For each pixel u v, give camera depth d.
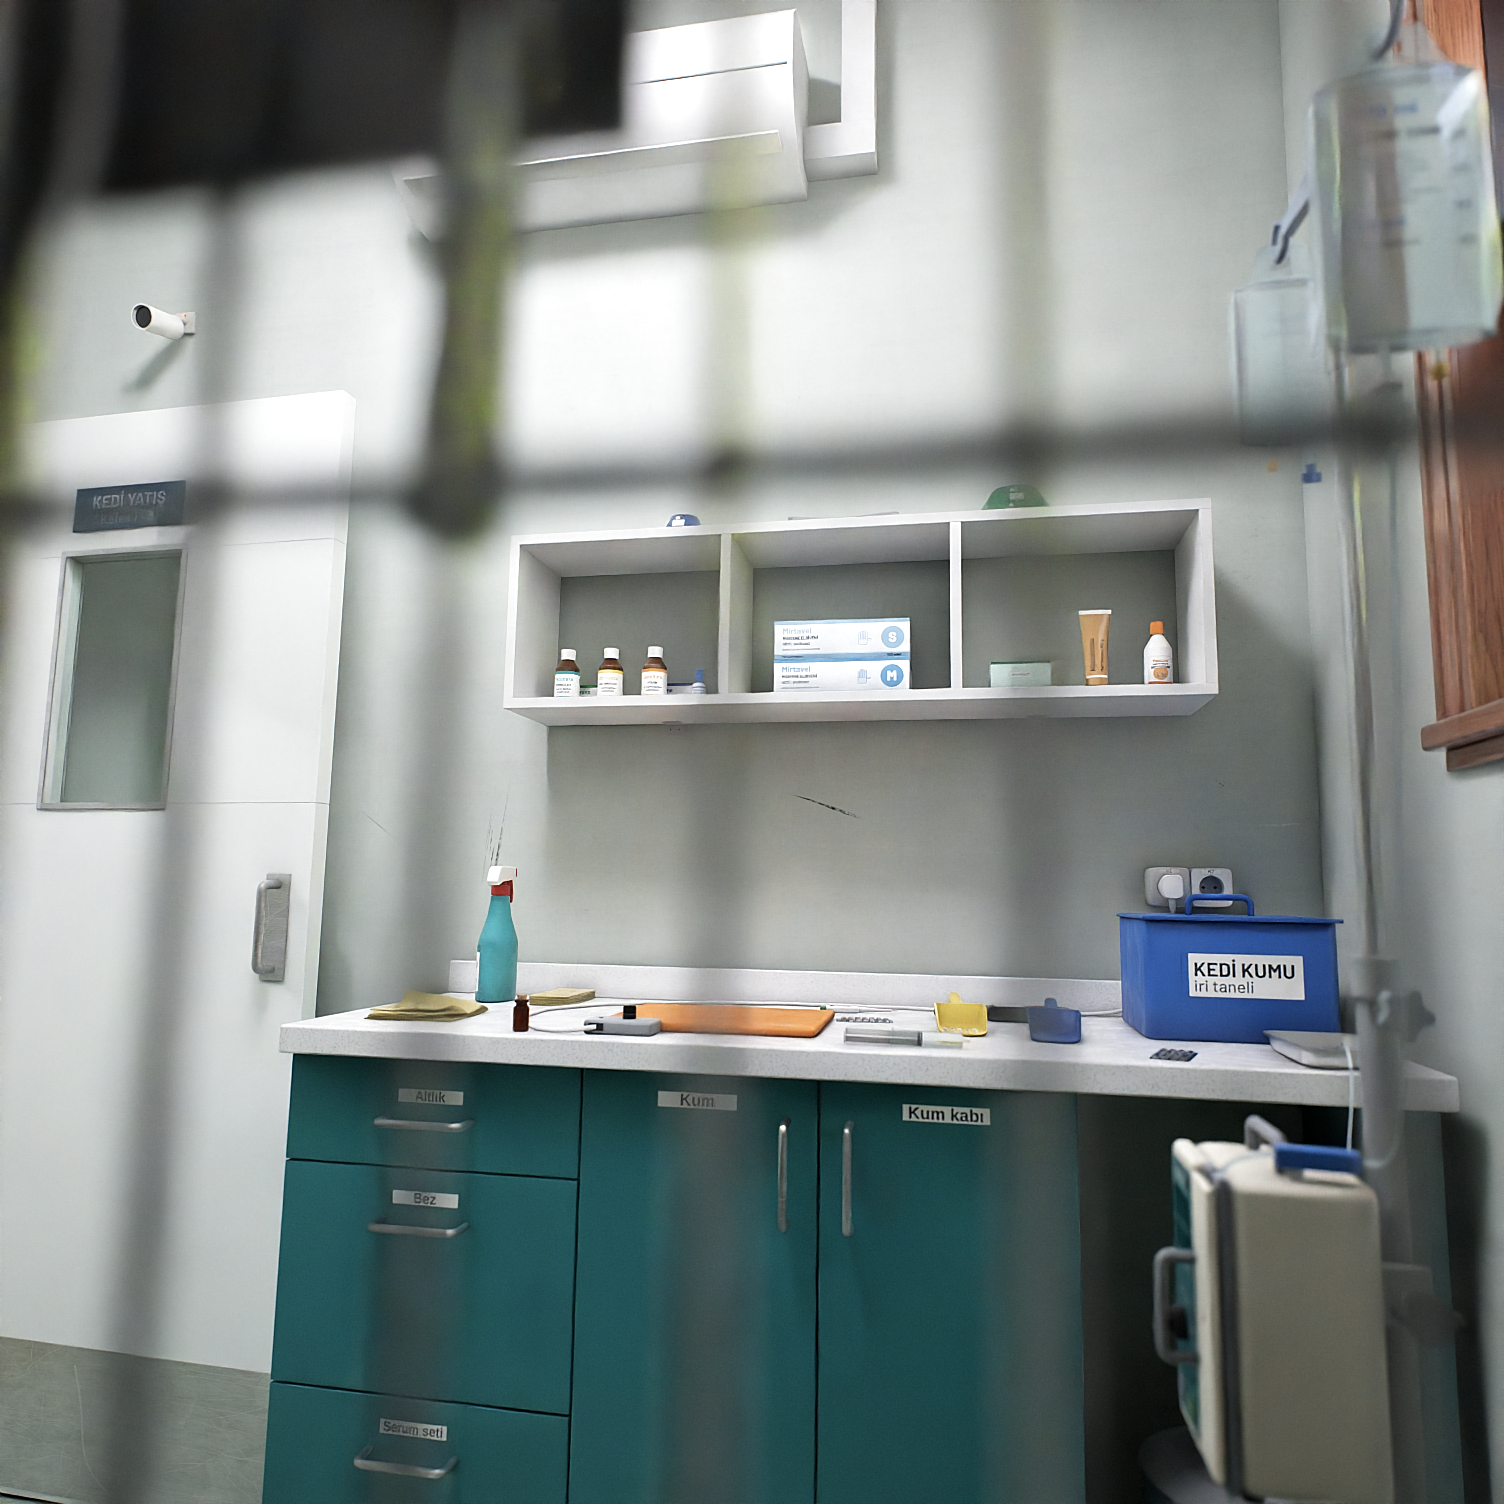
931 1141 1.329
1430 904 1.342
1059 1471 0.091
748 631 1.949
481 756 2.061
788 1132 1.365
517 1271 1.411
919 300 2.003
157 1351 0.112
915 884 1.868
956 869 1.857
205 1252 1.823
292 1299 1.468
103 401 2.348
